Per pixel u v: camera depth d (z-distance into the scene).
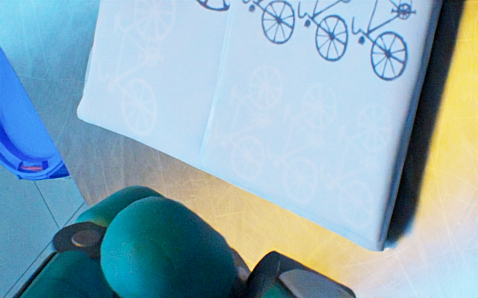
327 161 0.409
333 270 0.434
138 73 0.484
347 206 0.403
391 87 0.382
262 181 0.431
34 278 0.213
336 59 0.402
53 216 2.010
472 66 0.380
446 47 0.387
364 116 0.393
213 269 0.181
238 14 0.433
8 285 2.138
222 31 0.453
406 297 0.410
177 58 0.469
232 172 0.442
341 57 0.400
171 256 0.173
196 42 0.462
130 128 0.494
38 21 0.553
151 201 0.180
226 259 0.185
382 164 0.387
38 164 1.604
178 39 0.467
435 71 0.391
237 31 0.435
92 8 0.522
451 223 0.393
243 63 0.434
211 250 0.180
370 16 0.387
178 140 0.471
